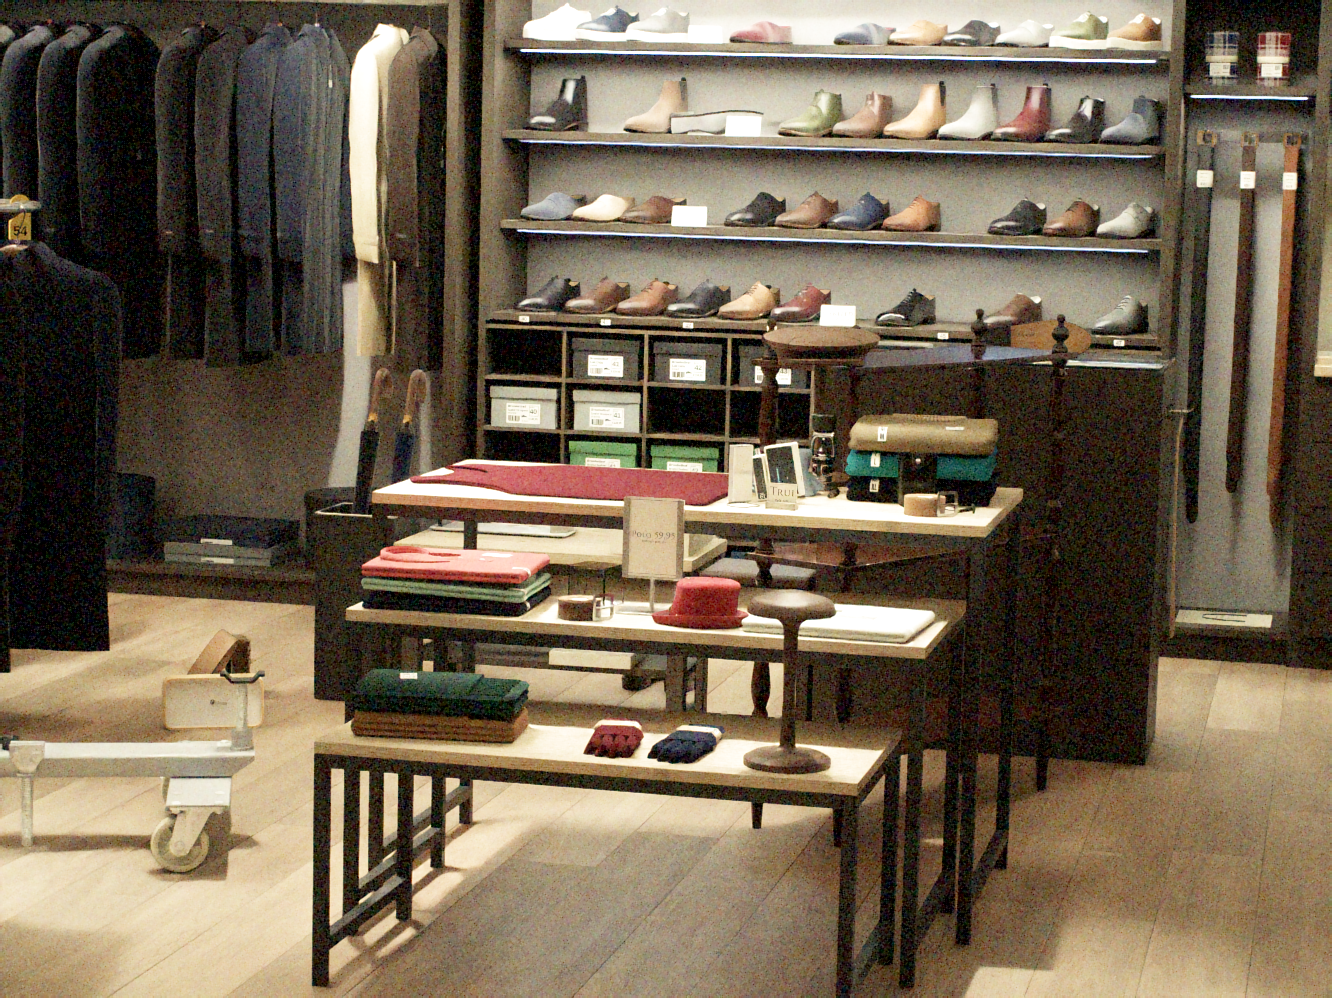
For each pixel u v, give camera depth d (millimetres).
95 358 7064
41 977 4978
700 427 8965
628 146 9043
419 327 8782
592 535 7578
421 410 9311
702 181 9000
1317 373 8147
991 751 7032
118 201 8999
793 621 4765
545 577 5359
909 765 4996
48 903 5455
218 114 8745
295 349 8828
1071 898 5684
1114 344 8353
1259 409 8671
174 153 8806
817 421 5663
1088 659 6948
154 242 9301
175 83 8768
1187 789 6691
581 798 6444
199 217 8794
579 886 5679
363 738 4944
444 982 5011
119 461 9588
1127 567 6898
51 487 7128
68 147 8952
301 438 9422
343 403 9373
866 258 8904
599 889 5660
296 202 8733
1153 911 5601
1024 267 8790
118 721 7162
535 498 5461
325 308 9020
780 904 5583
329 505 8966
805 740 5020
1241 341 8487
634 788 4785
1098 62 8664
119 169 9000
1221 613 8653
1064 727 6982
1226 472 8679
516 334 9140
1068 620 6949
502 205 8864
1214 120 8603
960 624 5424
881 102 8708
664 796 6483
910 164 8837
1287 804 6561
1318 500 8207
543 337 9156
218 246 8793
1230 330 8664
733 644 5046
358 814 5271
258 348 8862
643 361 8785
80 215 8890
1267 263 8614
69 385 7085
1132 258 8709
